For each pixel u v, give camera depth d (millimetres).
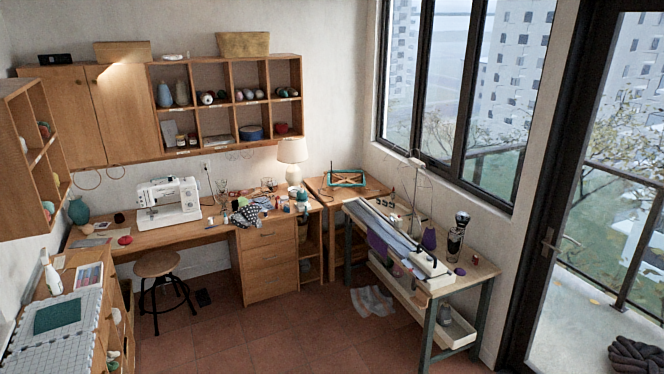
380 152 3254
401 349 2561
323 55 3053
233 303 2968
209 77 2739
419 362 2262
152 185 2517
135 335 2672
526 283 2145
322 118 3252
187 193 2563
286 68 2955
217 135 2915
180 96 2532
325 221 3665
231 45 2523
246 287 2859
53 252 2281
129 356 2397
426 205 2775
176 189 2565
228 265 3366
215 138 2807
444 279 2019
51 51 2309
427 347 2171
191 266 3228
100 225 2594
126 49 2285
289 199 2985
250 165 3127
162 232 2532
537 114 1828
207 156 2948
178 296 3029
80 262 2039
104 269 1988
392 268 2943
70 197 2514
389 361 2472
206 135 2879
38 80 1754
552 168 1868
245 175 3140
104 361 1664
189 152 2631
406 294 2701
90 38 2368
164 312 2643
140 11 2427
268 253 2833
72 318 1638
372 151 3380
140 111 2390
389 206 2887
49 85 2145
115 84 2279
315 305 2948
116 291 2318
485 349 2433
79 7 2290
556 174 1880
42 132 1739
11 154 1399
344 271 3128
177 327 2740
